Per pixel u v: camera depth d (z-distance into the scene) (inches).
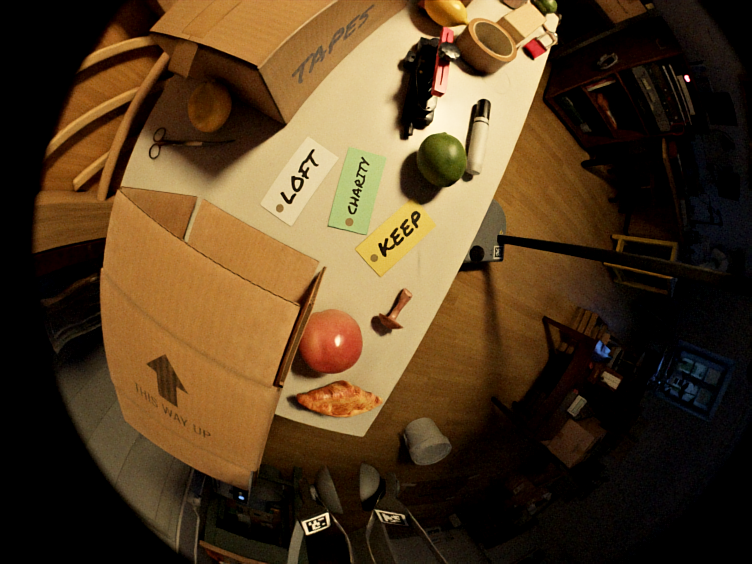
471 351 51.36
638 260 16.82
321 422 12.14
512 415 47.86
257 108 8.42
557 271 57.59
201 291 4.21
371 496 3.60
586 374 40.96
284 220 10.21
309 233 10.74
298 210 10.36
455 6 8.70
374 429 46.51
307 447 41.64
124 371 2.91
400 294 12.64
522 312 54.97
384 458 49.09
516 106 13.50
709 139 22.93
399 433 48.98
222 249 9.18
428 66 10.04
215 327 4.40
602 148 55.40
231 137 8.65
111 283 2.82
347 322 9.90
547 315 58.84
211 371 4.39
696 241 40.41
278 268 10.29
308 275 10.83
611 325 78.49
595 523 40.02
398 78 10.89
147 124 6.10
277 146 9.59
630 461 59.03
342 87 10.08
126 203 2.95
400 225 12.07
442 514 68.03
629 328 90.98
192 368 4.16
